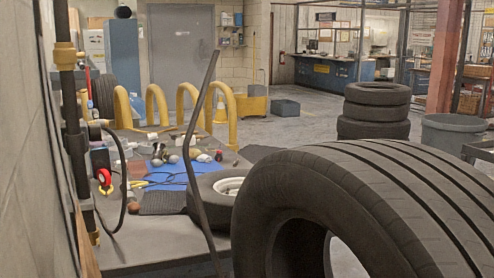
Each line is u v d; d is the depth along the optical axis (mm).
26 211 377
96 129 827
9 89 379
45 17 1076
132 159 1816
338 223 490
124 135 2234
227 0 6590
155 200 1351
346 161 528
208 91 3076
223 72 6990
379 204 446
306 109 7022
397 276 403
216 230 1168
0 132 310
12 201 316
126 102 2483
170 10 6328
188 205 1214
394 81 6938
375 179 479
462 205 441
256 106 6131
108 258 1005
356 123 4184
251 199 748
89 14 8093
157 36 6398
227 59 6937
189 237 1125
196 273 1149
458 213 438
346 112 4341
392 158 533
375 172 494
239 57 7001
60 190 263
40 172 555
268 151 4533
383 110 4075
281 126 5769
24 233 342
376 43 10698
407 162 519
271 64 9941
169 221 1222
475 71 5486
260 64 6420
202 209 780
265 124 5889
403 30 6562
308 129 5599
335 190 501
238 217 822
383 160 524
